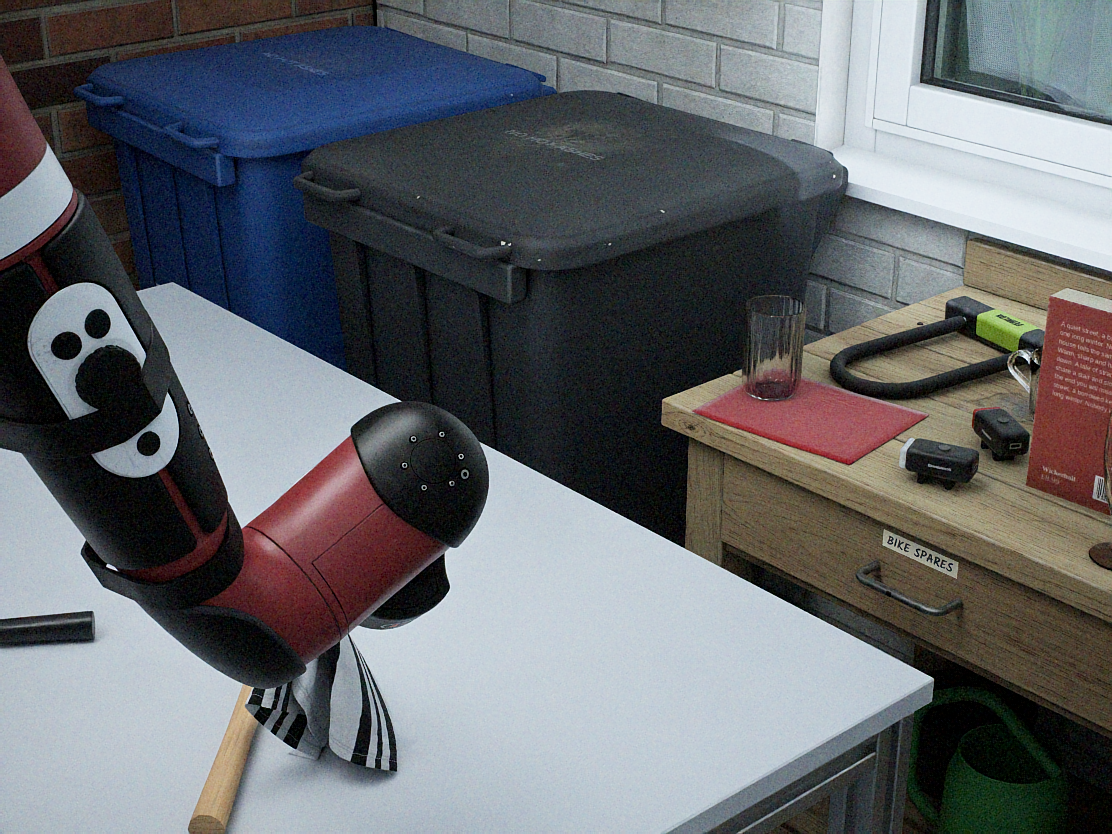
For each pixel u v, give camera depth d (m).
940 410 1.883
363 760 1.355
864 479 1.732
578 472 2.097
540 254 1.922
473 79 2.547
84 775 1.378
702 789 1.363
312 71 2.551
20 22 2.629
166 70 2.574
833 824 1.571
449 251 2.011
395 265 2.162
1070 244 2.079
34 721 1.445
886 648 2.560
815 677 1.507
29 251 0.802
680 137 2.234
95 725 1.440
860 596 1.787
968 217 2.179
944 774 2.213
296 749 1.382
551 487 1.834
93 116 2.613
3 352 0.819
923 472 1.710
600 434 2.099
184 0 2.802
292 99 2.418
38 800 1.349
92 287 0.827
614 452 2.129
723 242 2.123
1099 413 1.638
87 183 2.787
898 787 1.544
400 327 2.199
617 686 1.494
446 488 0.994
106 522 0.884
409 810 1.338
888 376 1.968
